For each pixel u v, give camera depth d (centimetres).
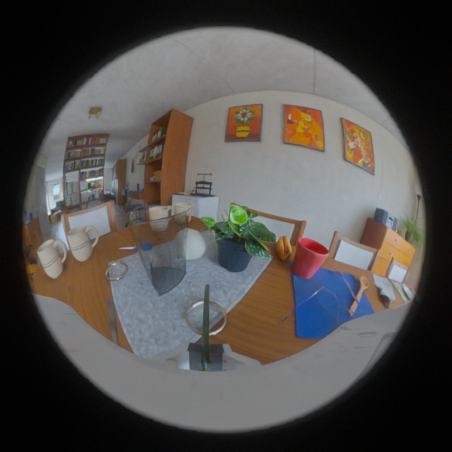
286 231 54.7
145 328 11.2
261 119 96.7
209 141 145.0
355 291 17.1
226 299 20.6
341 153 65.0
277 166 113.8
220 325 15.4
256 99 87.9
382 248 34.0
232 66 36.8
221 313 17.4
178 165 164.6
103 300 11.8
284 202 122.5
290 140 92.2
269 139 106.3
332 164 77.4
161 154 149.3
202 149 154.9
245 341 12.6
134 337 8.8
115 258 24.3
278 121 90.9
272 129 99.2
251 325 15.5
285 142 95.6
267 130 102.7
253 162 126.4
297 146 93.0
